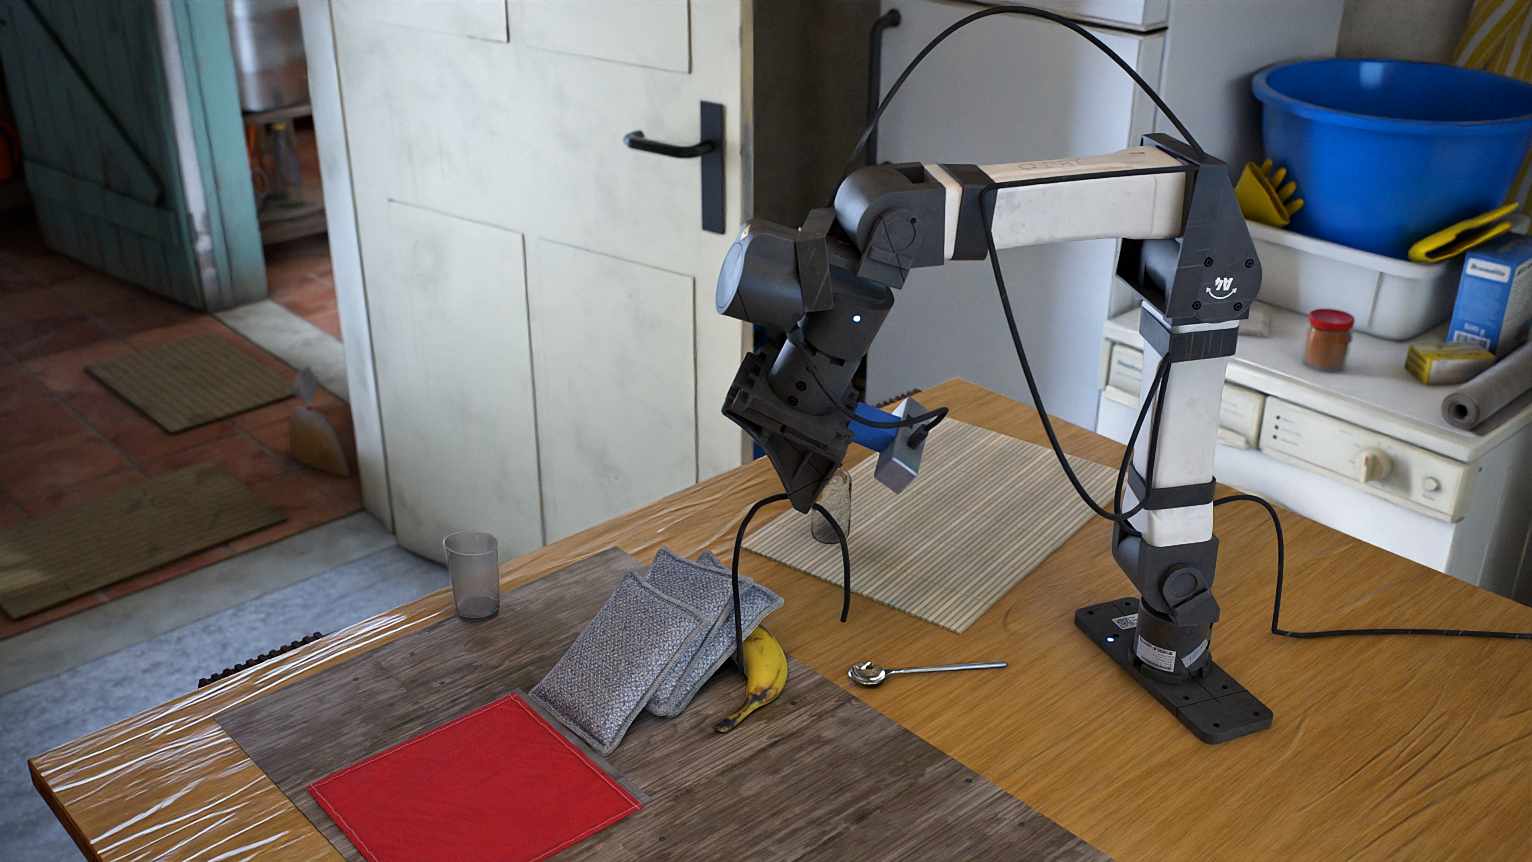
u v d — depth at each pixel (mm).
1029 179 1034
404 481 3269
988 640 1346
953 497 1581
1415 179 2213
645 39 2439
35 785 1196
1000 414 1771
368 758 1189
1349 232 2301
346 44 2863
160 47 4317
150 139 4460
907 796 1154
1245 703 1247
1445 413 2027
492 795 1149
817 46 3740
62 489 3633
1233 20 2378
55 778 1170
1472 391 2008
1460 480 2007
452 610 1386
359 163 2968
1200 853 1100
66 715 2827
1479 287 2184
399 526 3342
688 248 2554
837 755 1198
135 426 3940
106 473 3703
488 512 3133
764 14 3620
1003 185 1034
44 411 4019
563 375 2846
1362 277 2289
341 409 4040
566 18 2520
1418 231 2266
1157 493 1188
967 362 2699
